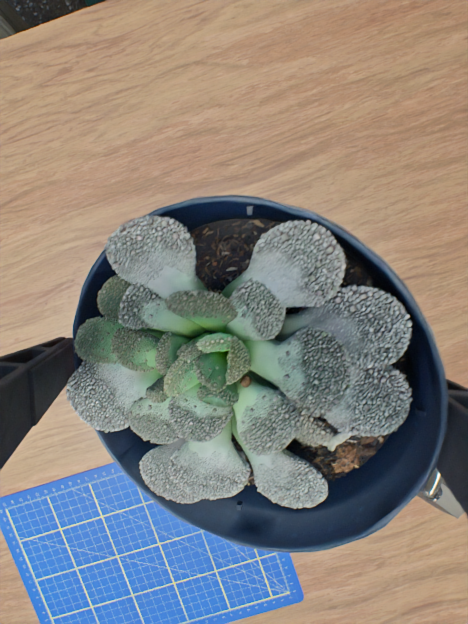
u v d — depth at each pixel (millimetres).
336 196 416
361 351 83
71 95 411
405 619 461
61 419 445
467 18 397
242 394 98
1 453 78
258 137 412
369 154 411
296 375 86
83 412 108
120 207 421
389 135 409
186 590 460
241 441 103
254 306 85
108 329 98
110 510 452
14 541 458
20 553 459
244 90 407
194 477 107
